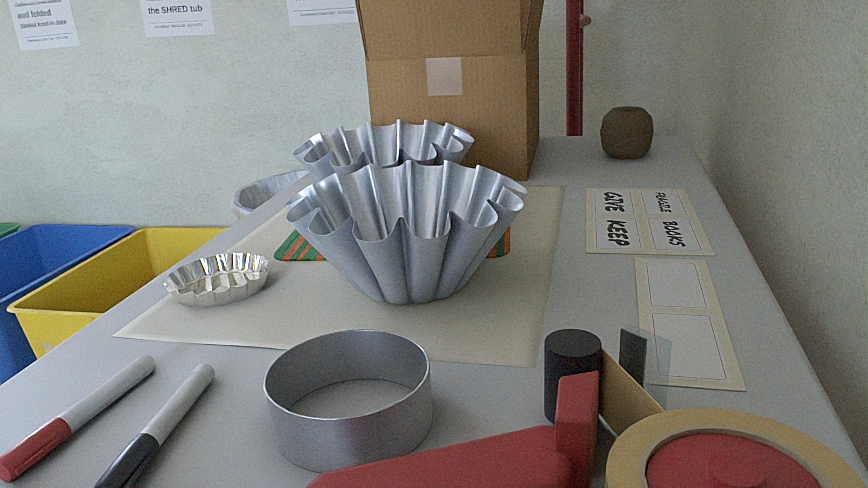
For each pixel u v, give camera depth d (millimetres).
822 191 560
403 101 917
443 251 524
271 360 510
